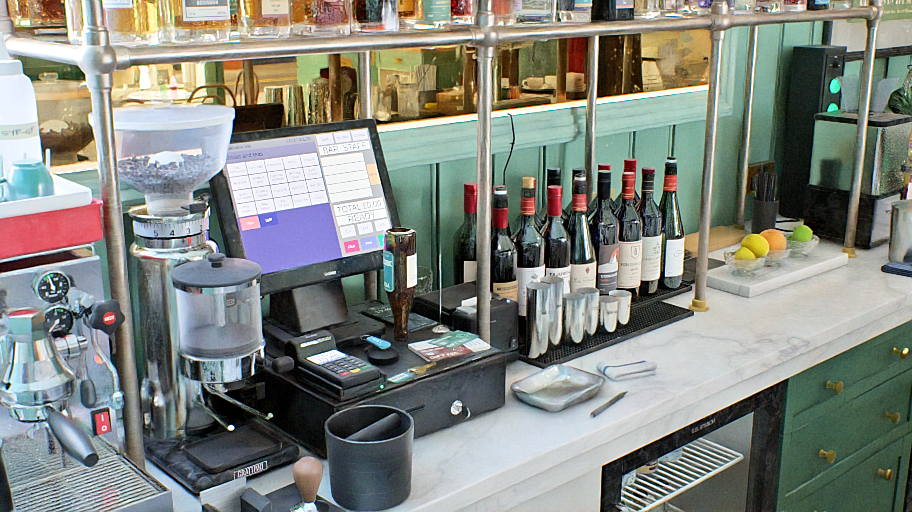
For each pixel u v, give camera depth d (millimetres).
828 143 2895
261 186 1773
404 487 1513
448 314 1981
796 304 2415
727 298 2458
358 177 1895
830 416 2417
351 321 1896
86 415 1392
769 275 2537
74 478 1370
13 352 1217
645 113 2722
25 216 1284
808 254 2722
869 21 2643
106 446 1421
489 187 1834
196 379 1530
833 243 2945
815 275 2641
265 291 1746
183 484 1577
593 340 2168
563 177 2602
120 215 1384
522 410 1839
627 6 2031
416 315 1977
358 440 1490
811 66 3088
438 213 2347
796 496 2384
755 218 2883
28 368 1216
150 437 1658
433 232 2346
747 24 2266
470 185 2144
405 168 2251
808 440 2382
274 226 1775
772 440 2258
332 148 1871
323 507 1471
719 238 2928
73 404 1376
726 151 3062
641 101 2711
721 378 2000
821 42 3293
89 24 1307
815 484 2438
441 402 1731
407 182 2263
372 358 1755
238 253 1728
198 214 1597
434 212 2335
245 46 1456
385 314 1982
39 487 1349
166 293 1586
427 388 1702
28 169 1293
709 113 2252
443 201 2345
